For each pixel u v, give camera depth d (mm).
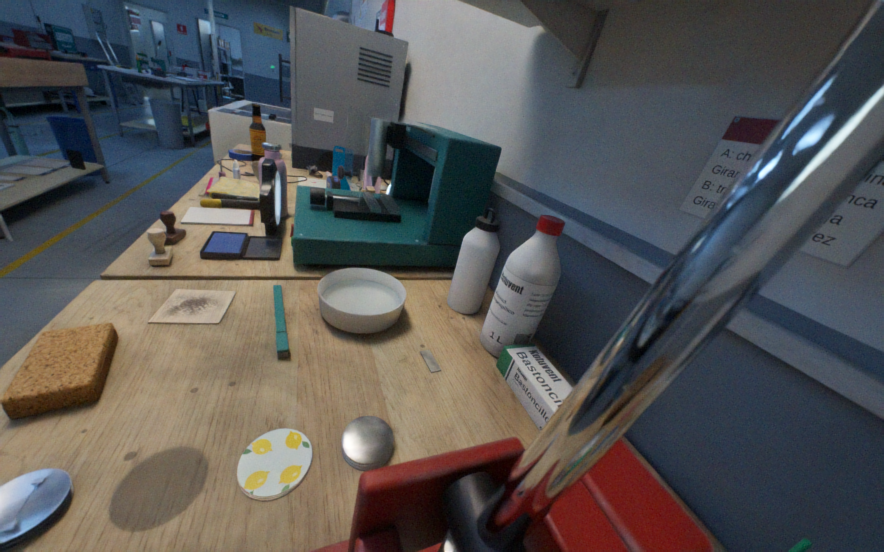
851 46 51
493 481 130
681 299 66
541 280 452
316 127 1346
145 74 4358
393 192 1004
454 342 547
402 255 719
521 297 470
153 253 571
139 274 539
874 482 254
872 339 255
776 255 58
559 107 569
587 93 513
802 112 55
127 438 312
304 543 268
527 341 515
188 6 8087
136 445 309
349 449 335
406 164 970
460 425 402
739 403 333
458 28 943
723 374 346
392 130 851
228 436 333
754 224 58
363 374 444
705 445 361
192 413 347
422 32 1231
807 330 288
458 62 943
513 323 492
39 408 312
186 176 3669
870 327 256
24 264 1808
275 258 666
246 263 637
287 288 589
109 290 490
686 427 379
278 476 306
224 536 262
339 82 1290
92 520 255
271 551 260
